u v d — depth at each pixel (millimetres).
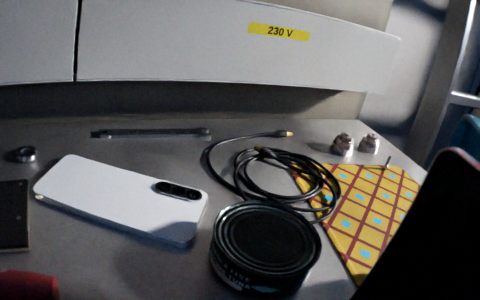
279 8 381
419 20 655
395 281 155
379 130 790
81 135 384
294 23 400
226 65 396
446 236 128
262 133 466
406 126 834
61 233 244
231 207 273
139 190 306
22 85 355
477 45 810
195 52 372
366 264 276
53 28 291
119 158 358
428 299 133
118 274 224
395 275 156
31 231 235
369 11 501
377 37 463
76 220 261
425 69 750
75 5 289
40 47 295
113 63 341
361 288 179
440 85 599
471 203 116
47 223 248
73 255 228
